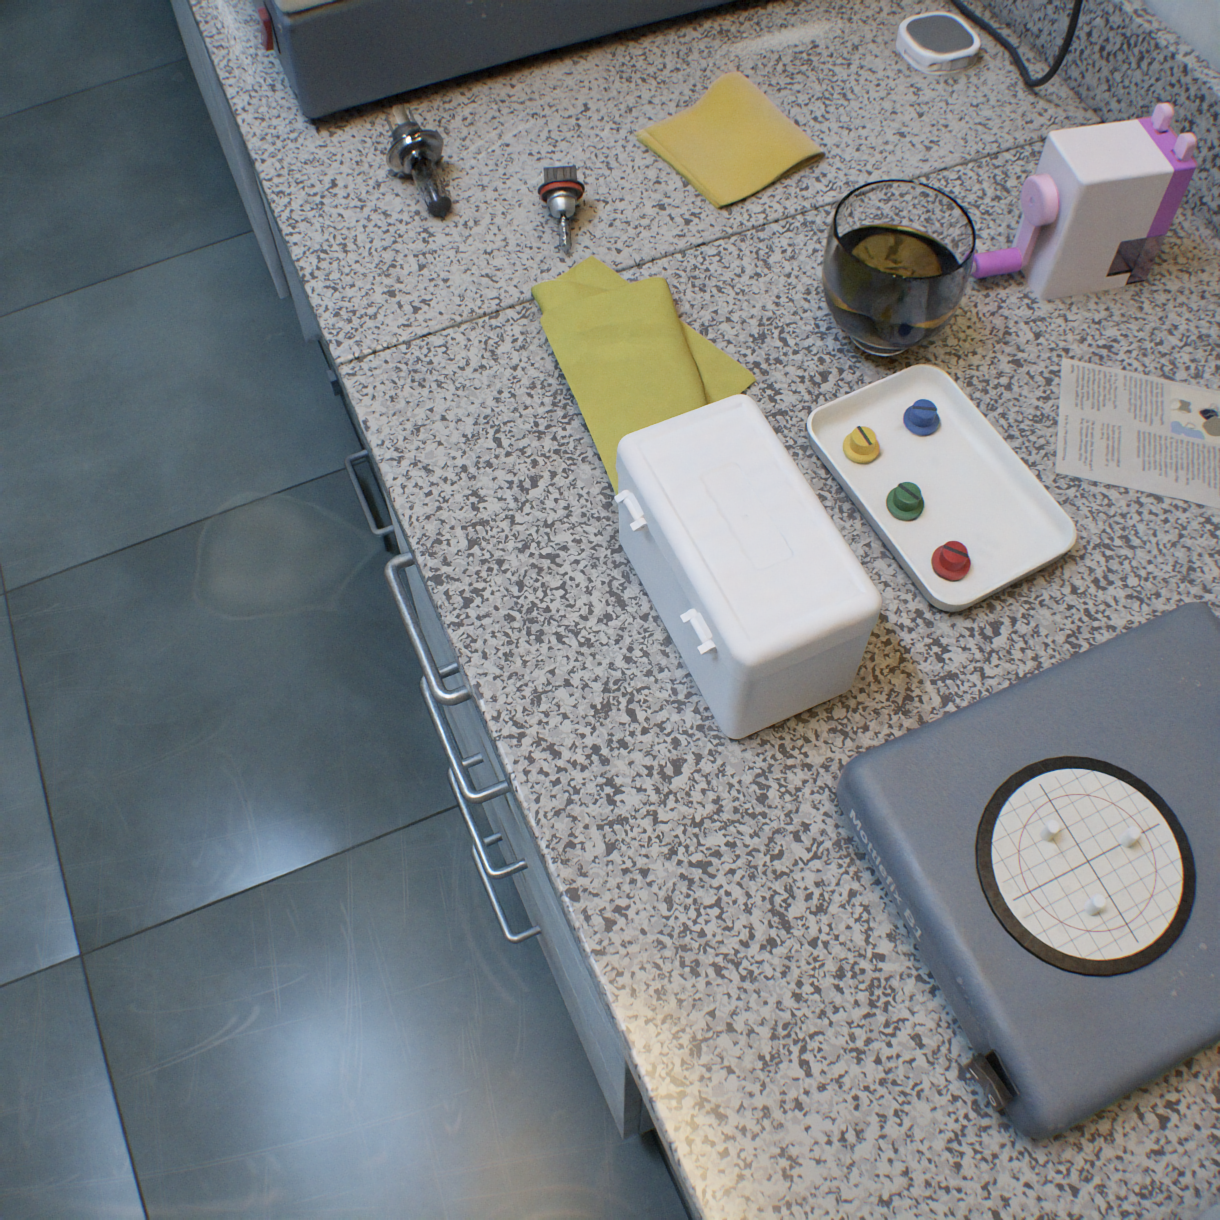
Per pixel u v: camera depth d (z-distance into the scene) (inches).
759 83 35.97
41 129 89.61
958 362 30.13
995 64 36.45
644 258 32.16
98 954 57.25
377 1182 51.85
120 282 80.61
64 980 56.59
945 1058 21.60
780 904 23.19
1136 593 26.58
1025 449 28.69
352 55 33.42
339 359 30.53
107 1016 55.70
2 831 60.56
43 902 58.61
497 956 57.08
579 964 36.62
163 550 69.28
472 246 32.51
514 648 26.19
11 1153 52.36
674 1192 51.46
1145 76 32.60
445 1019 55.58
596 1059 45.94
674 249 32.33
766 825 24.03
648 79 36.13
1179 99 31.73
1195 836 21.61
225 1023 55.54
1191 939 20.62
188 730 63.41
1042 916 20.84
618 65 36.52
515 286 31.70
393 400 29.80
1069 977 20.37
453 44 34.48
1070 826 21.68
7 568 68.86
